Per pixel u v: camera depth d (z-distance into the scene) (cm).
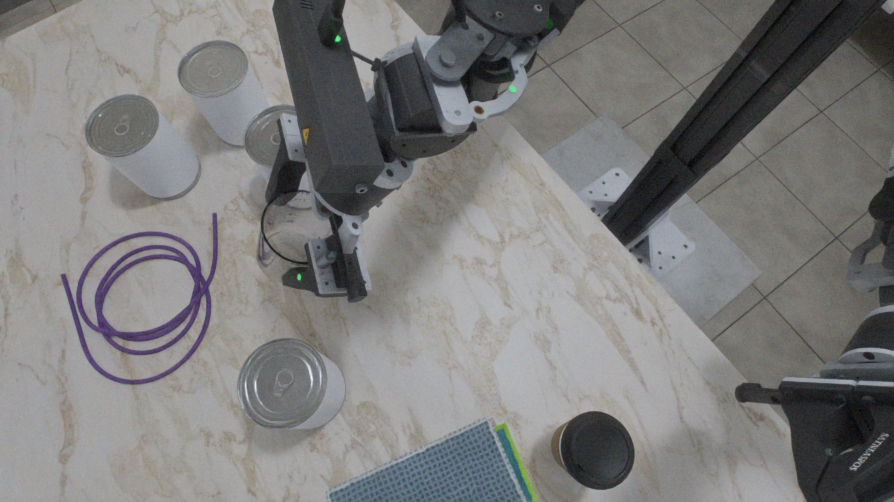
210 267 58.6
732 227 145.6
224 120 58.4
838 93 163.7
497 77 32.3
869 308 137.2
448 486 49.8
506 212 61.6
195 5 73.2
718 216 146.8
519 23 30.5
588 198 94.6
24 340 55.3
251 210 61.3
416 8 174.2
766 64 44.4
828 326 135.3
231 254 59.2
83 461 50.9
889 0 149.9
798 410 29.8
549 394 53.9
